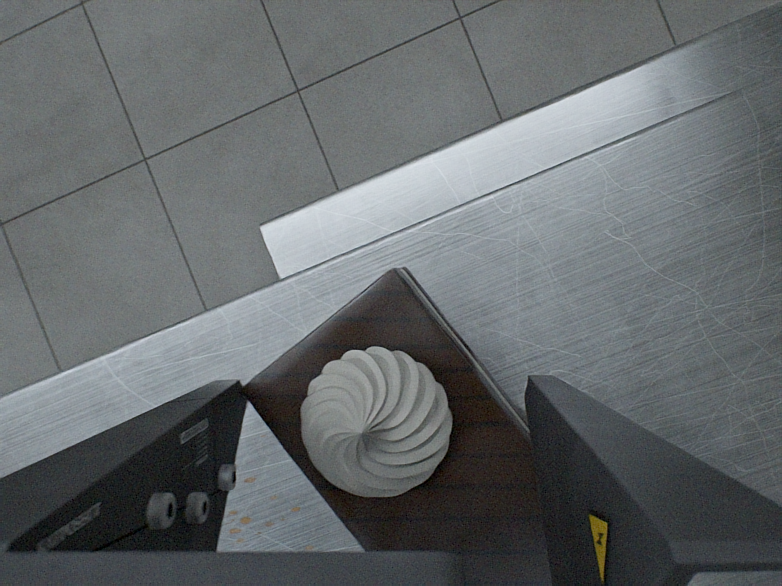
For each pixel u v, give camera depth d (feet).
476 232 0.667
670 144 0.644
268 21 3.665
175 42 3.727
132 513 0.348
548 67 3.513
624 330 0.655
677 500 0.272
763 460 0.646
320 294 0.687
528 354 0.666
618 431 0.375
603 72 3.484
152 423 0.417
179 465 0.416
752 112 0.634
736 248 0.641
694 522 0.250
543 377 0.534
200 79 3.720
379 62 3.608
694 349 0.649
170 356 0.707
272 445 0.699
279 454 0.699
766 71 0.785
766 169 0.635
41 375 3.896
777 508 0.263
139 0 3.740
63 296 3.861
